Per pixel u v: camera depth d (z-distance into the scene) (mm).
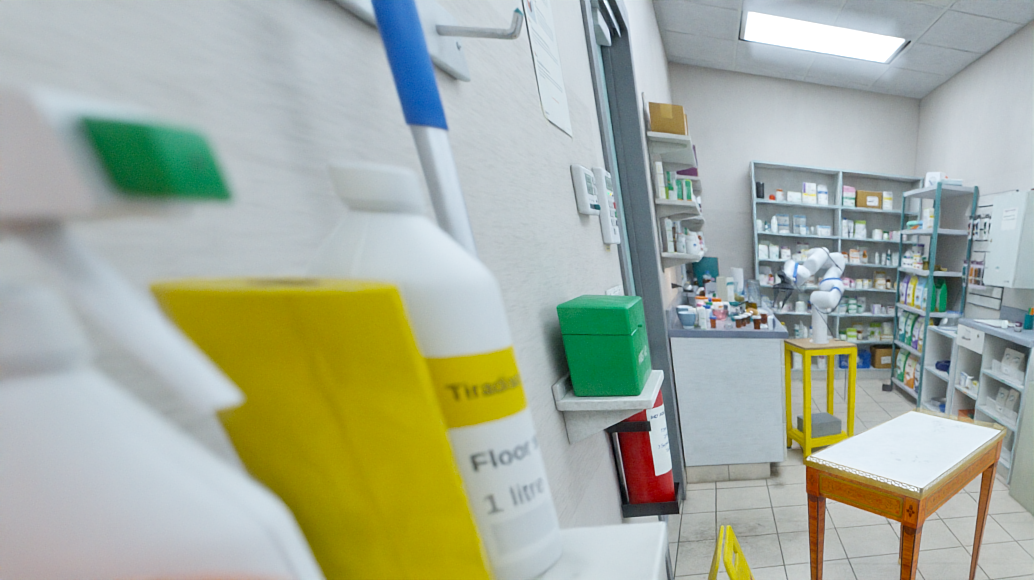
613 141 2117
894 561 2448
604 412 911
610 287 1372
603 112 1394
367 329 213
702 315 2773
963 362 3964
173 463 153
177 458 154
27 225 124
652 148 2494
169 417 265
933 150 4875
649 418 1214
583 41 1274
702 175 4864
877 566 2401
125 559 144
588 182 1104
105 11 250
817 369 5660
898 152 5225
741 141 4832
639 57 2414
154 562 147
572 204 1060
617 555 381
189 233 282
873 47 3894
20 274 212
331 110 396
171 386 267
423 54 383
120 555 143
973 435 1900
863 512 2888
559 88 1022
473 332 282
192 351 146
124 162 119
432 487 247
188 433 273
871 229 5455
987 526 2819
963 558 2506
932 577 2343
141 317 138
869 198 5083
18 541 135
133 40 261
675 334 2730
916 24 3430
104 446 143
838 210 5075
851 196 5031
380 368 220
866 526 2743
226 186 133
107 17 251
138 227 257
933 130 4842
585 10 1277
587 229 1170
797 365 5593
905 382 5143
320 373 206
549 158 930
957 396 4078
